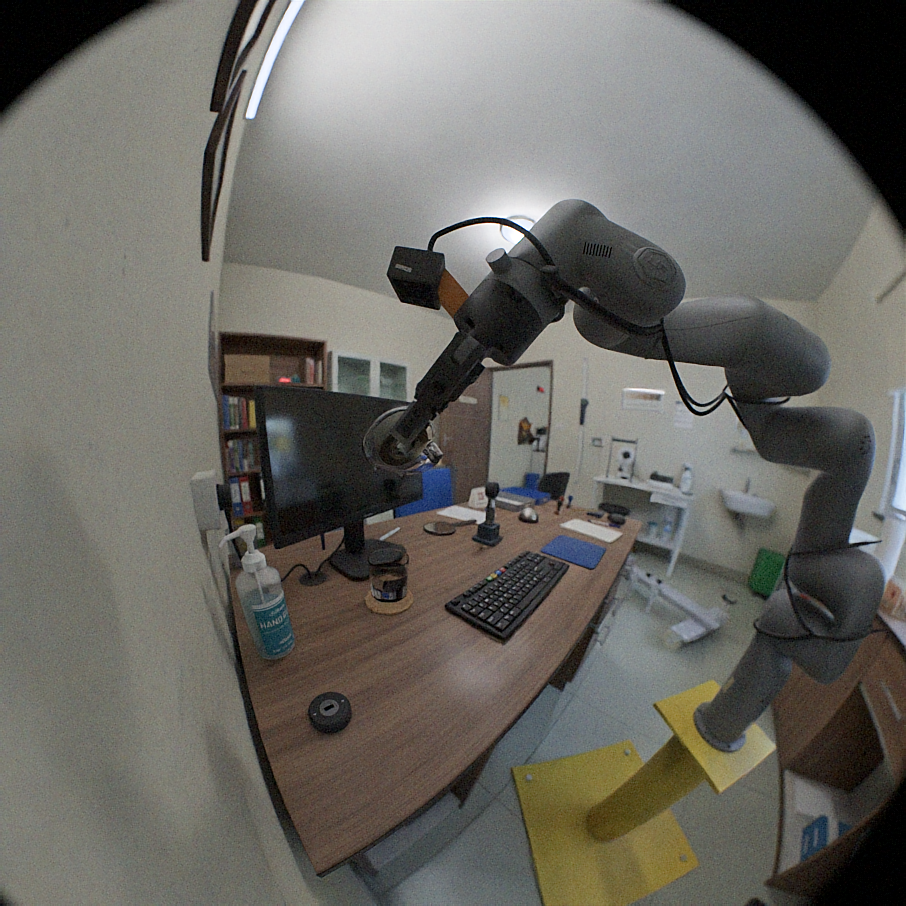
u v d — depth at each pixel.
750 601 1.215
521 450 4.898
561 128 0.475
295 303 1.984
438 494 1.618
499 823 0.495
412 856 0.419
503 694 0.301
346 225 1.342
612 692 0.898
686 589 1.557
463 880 0.346
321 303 2.126
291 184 0.898
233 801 0.098
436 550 0.752
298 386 2.019
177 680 0.112
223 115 0.111
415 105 0.475
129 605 0.086
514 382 4.301
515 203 1.059
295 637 0.400
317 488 0.526
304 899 0.077
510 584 0.541
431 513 1.096
